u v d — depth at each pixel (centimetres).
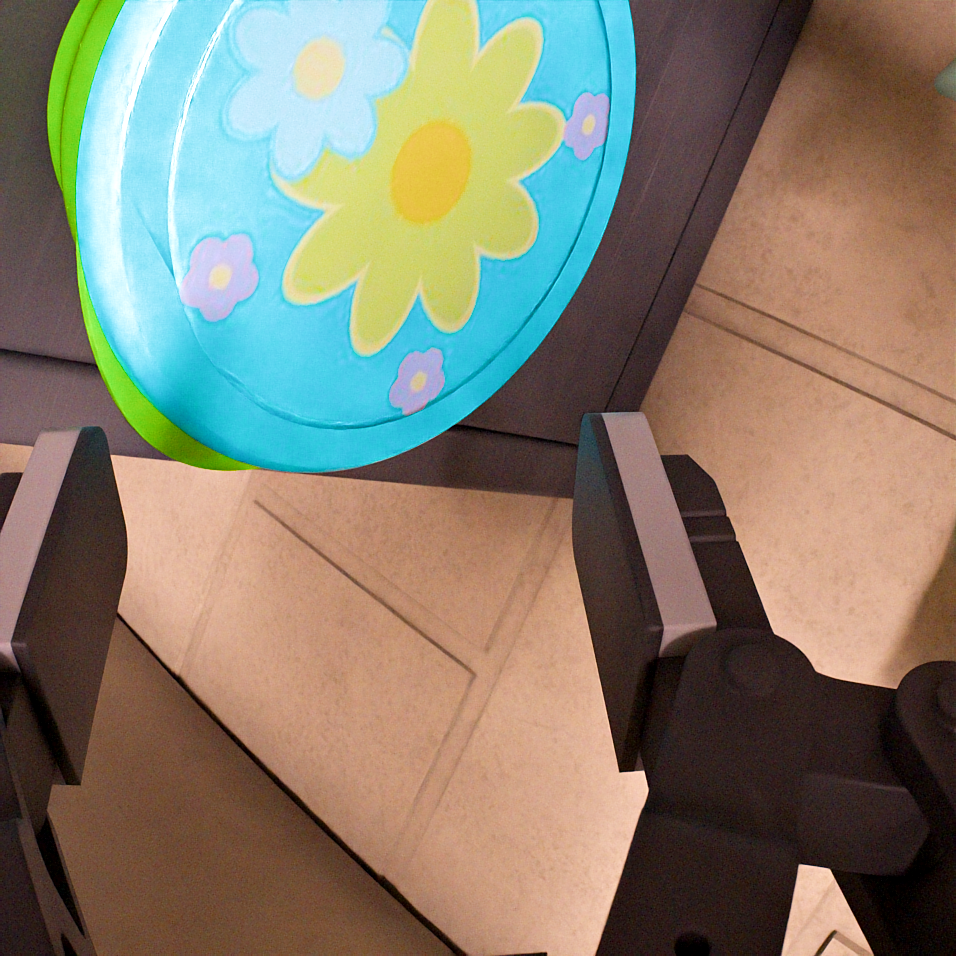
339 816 56.6
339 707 57.4
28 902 6.5
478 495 53.0
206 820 52.7
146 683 63.1
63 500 10.9
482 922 50.3
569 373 42.1
